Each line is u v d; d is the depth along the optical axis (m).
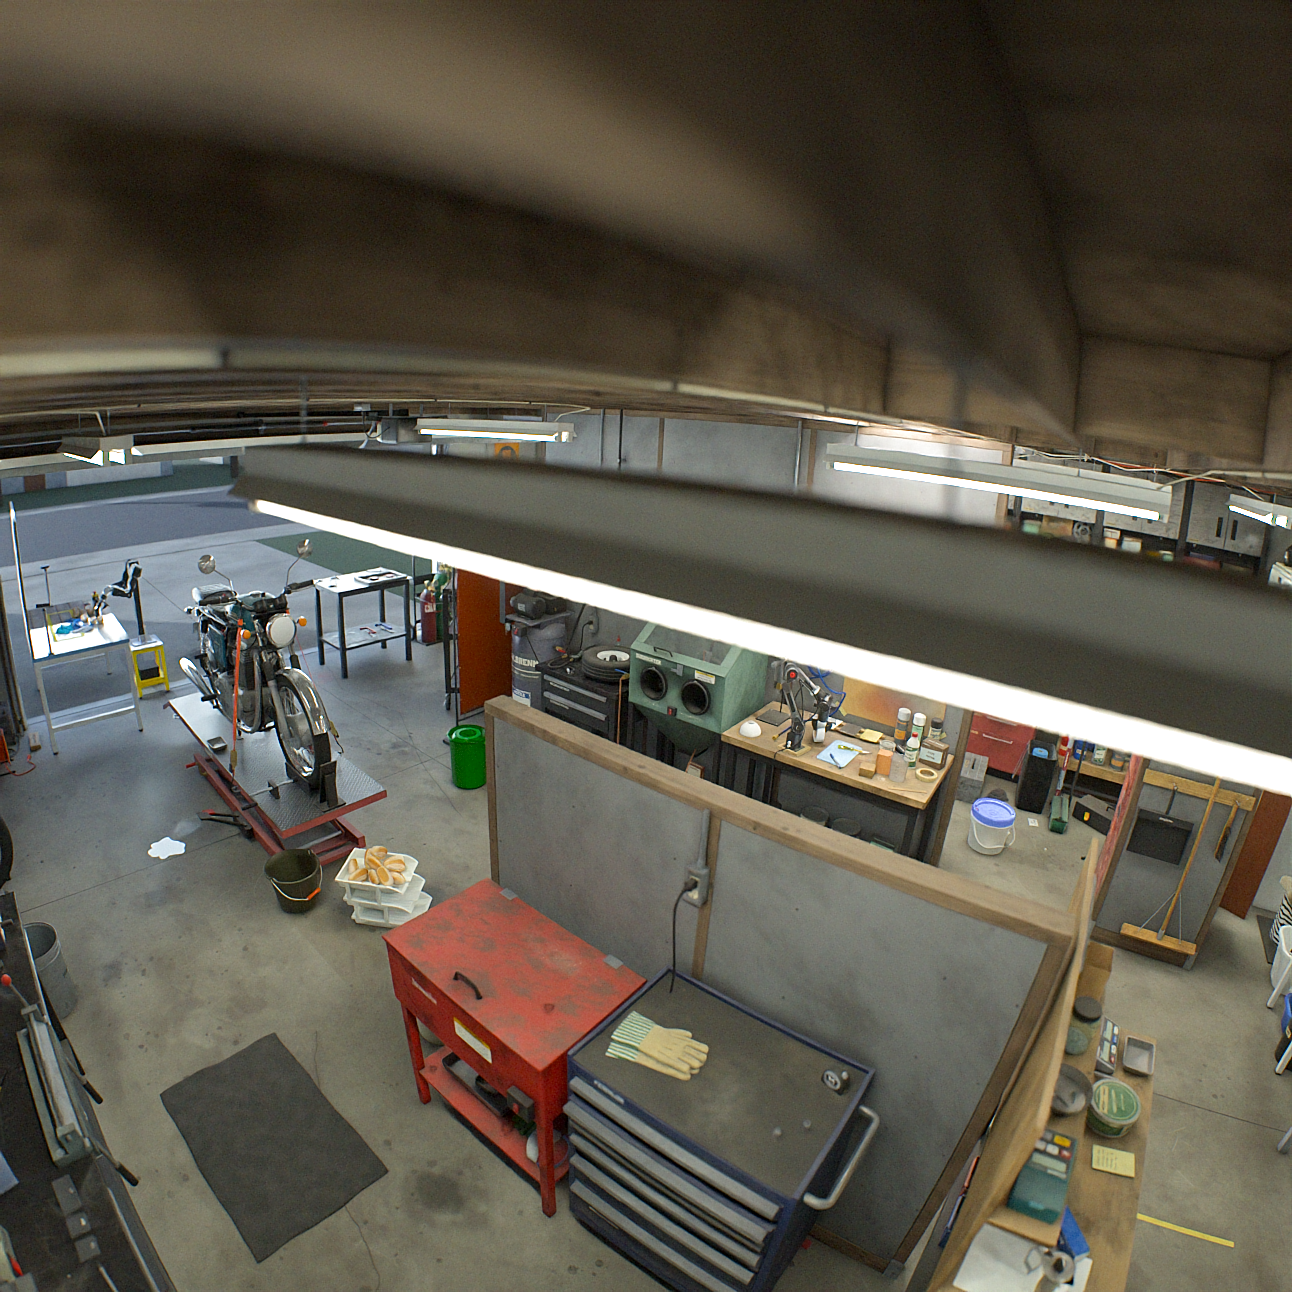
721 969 1.874
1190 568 0.296
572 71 0.082
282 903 3.264
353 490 0.682
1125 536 4.739
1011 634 0.311
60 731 4.722
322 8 0.057
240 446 3.937
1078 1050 1.255
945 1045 1.450
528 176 0.120
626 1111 1.509
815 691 3.465
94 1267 0.814
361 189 0.438
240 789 3.569
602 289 0.661
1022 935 1.305
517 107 0.088
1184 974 2.816
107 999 2.412
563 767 2.148
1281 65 0.204
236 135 0.354
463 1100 2.146
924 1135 1.510
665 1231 1.476
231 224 0.371
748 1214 1.288
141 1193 1.608
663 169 0.114
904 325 0.259
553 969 2.023
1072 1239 1.001
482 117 0.091
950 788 3.573
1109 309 0.838
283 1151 1.957
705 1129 1.411
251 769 3.758
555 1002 1.887
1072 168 0.424
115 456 1.867
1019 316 0.410
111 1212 0.951
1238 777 2.644
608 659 4.550
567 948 2.122
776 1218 1.252
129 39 0.053
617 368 0.704
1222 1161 1.720
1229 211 0.399
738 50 0.111
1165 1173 1.763
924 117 0.202
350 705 5.917
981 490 3.240
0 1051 1.226
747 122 0.117
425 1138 2.148
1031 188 0.422
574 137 0.100
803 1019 1.716
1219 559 4.421
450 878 3.763
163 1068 2.163
